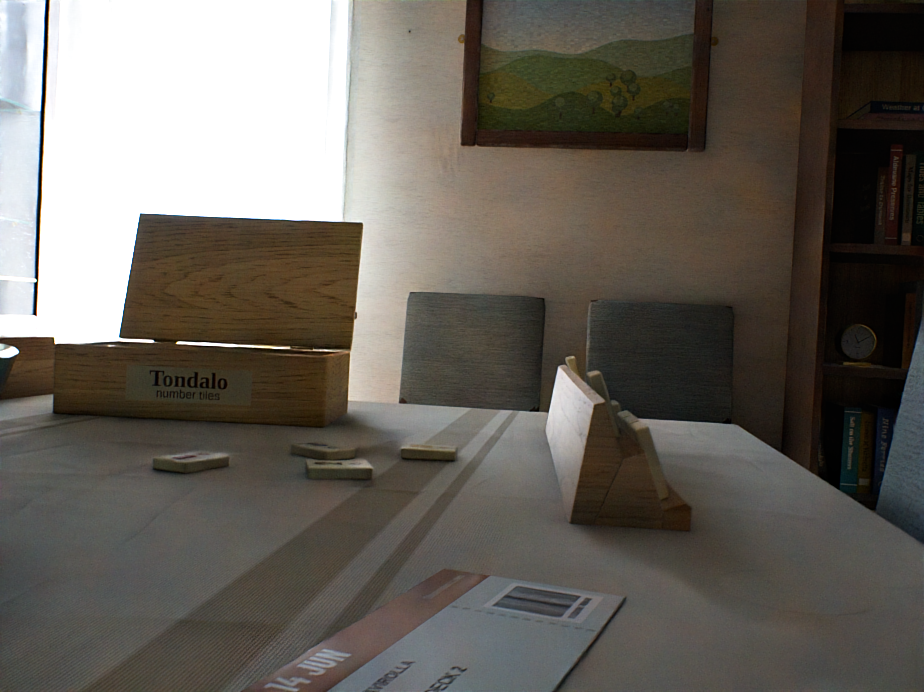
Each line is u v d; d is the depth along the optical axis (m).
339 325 0.939
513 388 2.391
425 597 0.323
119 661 0.254
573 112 2.457
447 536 0.420
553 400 0.832
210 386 0.799
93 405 0.802
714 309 2.372
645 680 0.259
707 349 2.351
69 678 0.241
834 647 0.295
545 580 0.356
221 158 2.434
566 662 0.267
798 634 0.306
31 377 0.941
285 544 0.391
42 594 0.309
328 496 0.499
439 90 2.517
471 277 2.514
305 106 2.406
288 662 0.260
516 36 2.473
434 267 2.527
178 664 0.254
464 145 2.490
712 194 2.427
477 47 2.472
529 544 0.413
